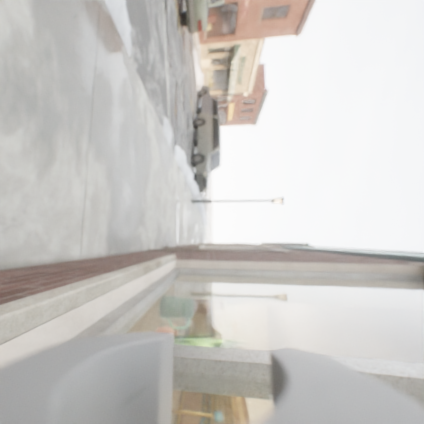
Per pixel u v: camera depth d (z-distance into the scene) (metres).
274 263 1.725
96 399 0.052
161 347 0.077
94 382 0.051
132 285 0.847
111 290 0.675
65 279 0.846
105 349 0.057
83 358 0.050
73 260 1.615
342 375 0.051
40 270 1.071
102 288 0.620
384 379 0.366
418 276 1.545
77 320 0.500
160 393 0.075
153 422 0.070
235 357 0.411
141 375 0.067
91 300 0.561
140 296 0.853
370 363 0.398
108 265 1.347
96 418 0.051
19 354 0.350
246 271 1.696
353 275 1.597
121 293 0.744
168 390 0.088
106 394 0.055
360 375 0.055
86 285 0.551
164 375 0.081
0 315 0.326
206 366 0.403
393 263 1.737
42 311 0.399
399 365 0.395
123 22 2.539
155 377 0.073
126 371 0.062
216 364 0.401
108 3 2.233
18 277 0.868
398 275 1.561
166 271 1.471
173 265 1.733
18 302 0.392
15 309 0.353
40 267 1.183
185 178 8.496
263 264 1.734
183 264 1.813
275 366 0.061
